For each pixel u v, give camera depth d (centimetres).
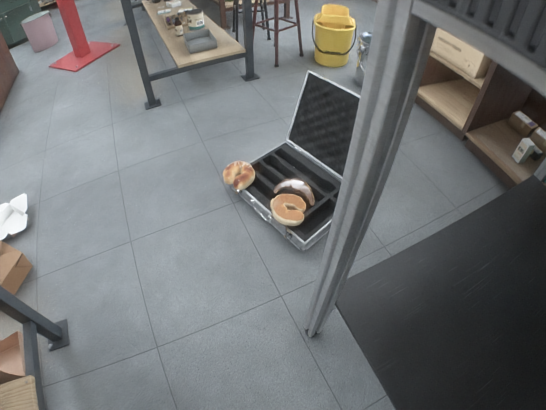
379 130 28.6
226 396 74.8
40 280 94.3
